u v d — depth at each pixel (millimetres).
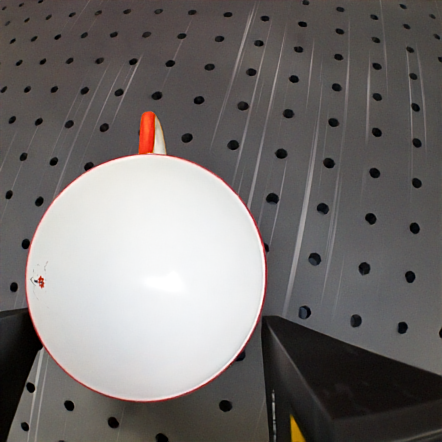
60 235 142
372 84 202
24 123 217
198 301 167
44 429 159
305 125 197
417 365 154
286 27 220
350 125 194
